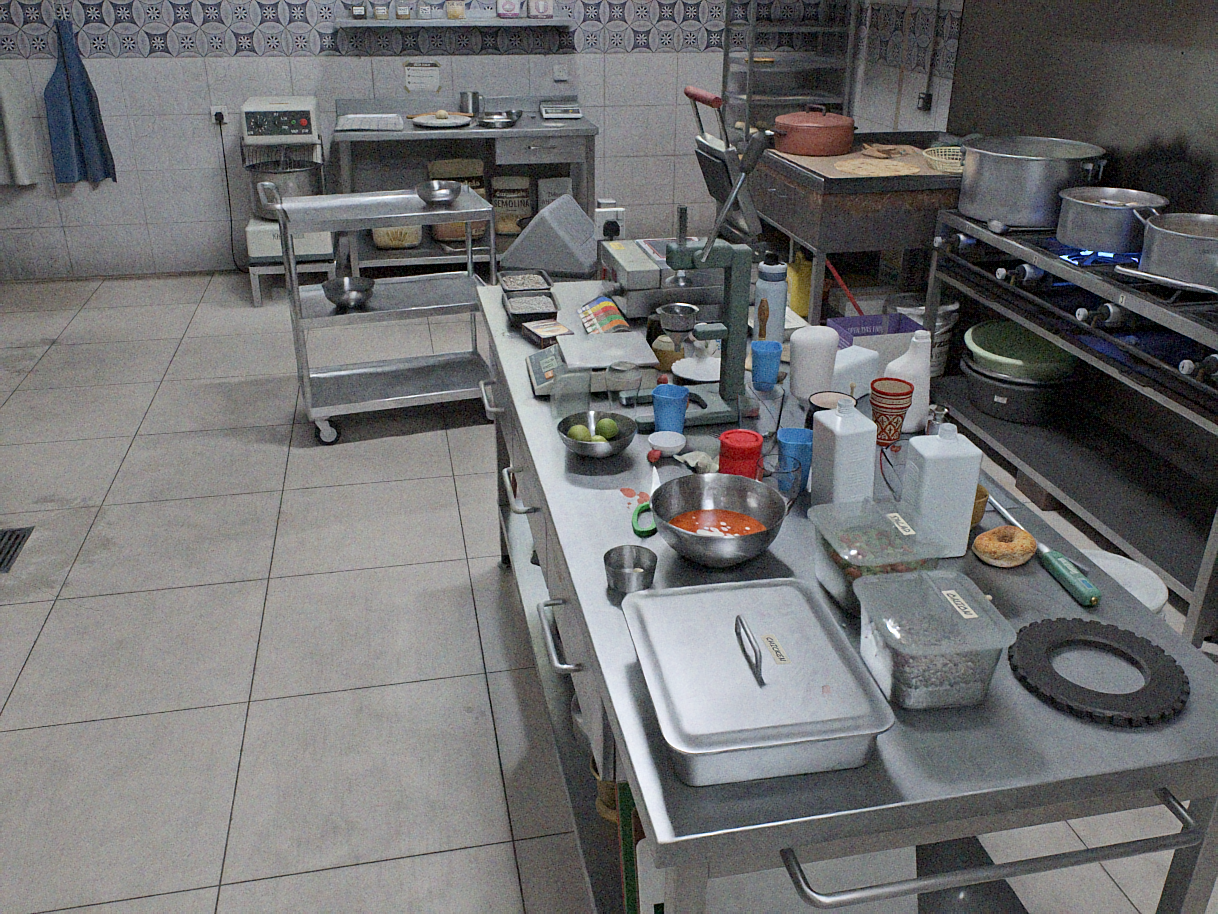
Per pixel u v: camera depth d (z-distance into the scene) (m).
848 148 4.696
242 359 4.959
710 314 2.677
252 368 4.852
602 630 1.457
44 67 5.700
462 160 6.046
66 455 3.999
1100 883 2.180
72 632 2.959
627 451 1.984
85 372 4.791
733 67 6.459
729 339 2.096
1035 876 2.195
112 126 5.887
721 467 1.798
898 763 1.220
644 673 1.261
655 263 2.679
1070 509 3.663
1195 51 3.522
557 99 6.288
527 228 4.041
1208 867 1.373
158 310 5.630
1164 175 3.709
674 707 1.200
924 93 5.254
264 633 2.961
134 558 3.323
